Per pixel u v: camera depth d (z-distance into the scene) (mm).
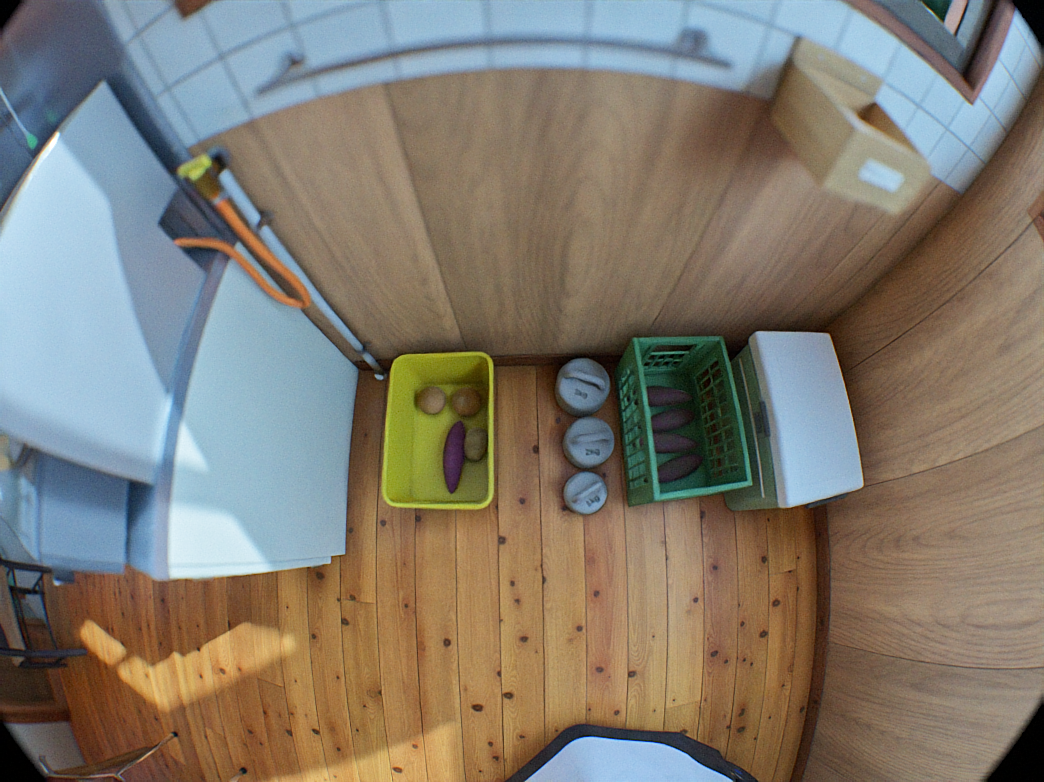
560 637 795
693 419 960
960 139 212
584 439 867
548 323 854
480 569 865
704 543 864
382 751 655
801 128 278
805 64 245
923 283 472
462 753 664
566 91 347
